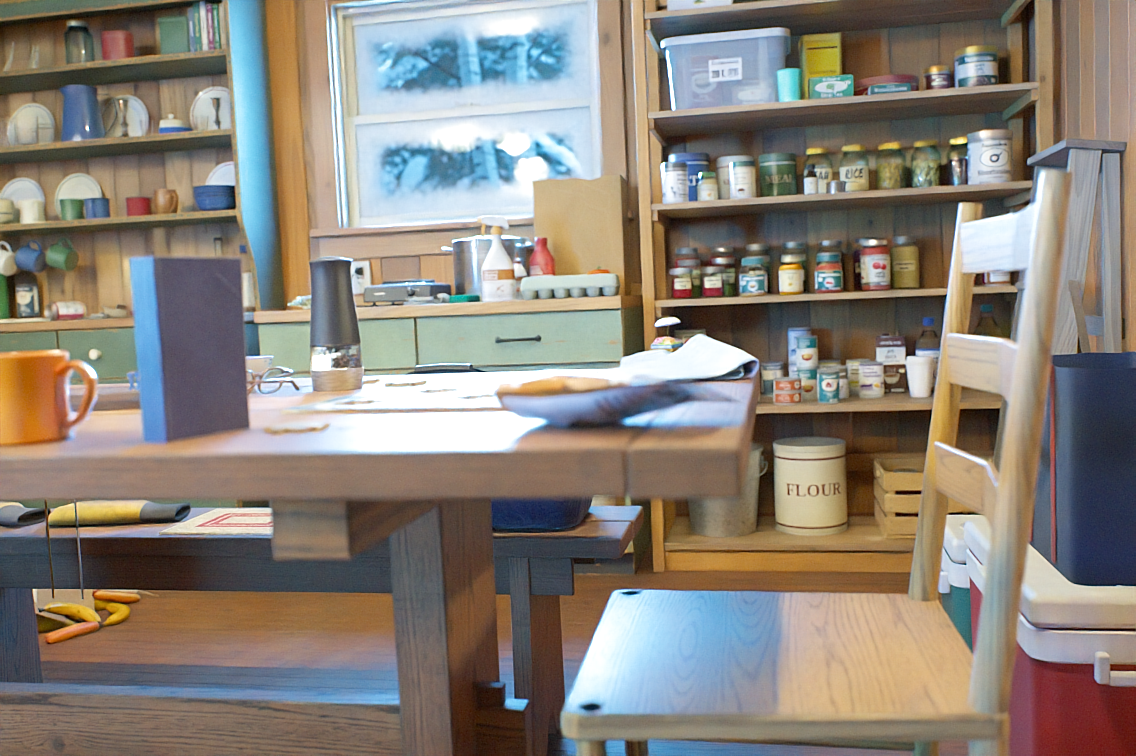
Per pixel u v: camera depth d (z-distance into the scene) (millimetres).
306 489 904
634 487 844
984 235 1289
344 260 1551
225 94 3919
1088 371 1610
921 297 3525
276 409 1303
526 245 3539
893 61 3482
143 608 3194
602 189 3458
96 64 3731
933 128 3475
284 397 1476
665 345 1623
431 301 3314
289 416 1213
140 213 3855
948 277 3504
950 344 1372
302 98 3893
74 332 3608
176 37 3745
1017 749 1756
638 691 1136
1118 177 2508
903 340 3447
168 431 1008
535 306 3223
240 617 3055
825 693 1108
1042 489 1800
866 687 1119
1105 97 2633
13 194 4132
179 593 3348
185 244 4015
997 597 1029
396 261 3874
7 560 2158
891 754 1979
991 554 1036
